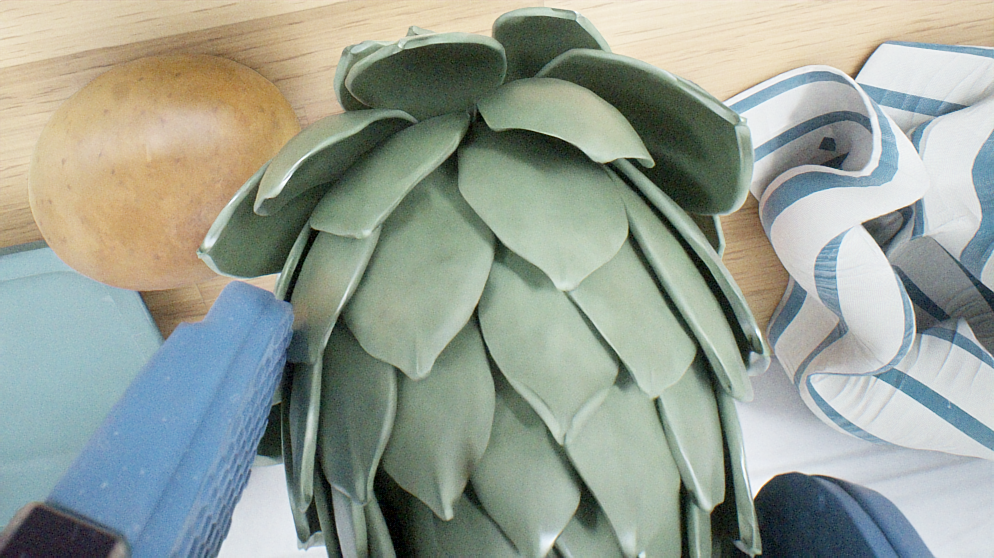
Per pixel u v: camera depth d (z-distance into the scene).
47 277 0.274
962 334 0.262
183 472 0.062
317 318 0.098
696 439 0.081
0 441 0.318
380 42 0.153
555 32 0.153
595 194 0.102
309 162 0.141
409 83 0.156
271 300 0.094
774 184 0.263
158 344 0.259
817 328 0.295
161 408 0.068
